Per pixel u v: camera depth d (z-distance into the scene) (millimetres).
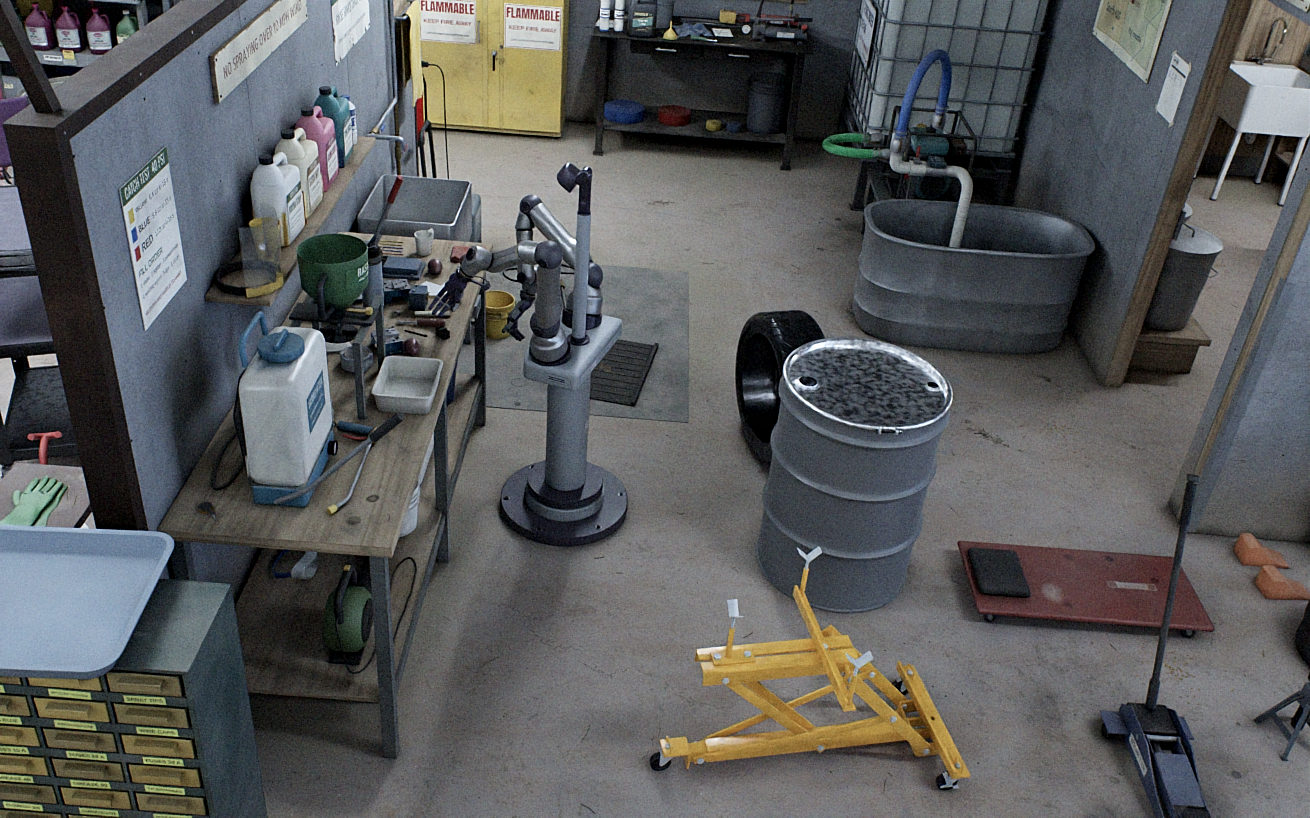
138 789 2931
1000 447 5528
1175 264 5918
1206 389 6121
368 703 3955
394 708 3659
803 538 4378
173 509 3350
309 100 4418
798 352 4427
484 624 4308
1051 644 4417
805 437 4192
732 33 8148
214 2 3454
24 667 2596
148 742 2826
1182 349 6181
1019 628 4480
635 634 4316
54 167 2593
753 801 3719
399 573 4131
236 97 3644
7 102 6017
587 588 4509
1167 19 5603
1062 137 6922
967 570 4609
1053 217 6425
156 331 3173
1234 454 4827
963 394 5915
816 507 4281
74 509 3275
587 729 3922
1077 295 6246
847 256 7211
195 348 3463
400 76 5958
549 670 4136
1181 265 5909
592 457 5241
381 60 5522
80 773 2876
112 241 2870
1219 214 8210
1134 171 5858
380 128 5606
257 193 3697
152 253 3097
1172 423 5813
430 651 4176
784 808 3704
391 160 5897
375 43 5380
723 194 7912
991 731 4031
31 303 4737
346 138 4385
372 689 3671
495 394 5620
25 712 2799
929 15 7147
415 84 5885
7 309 4685
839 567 4377
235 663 3038
